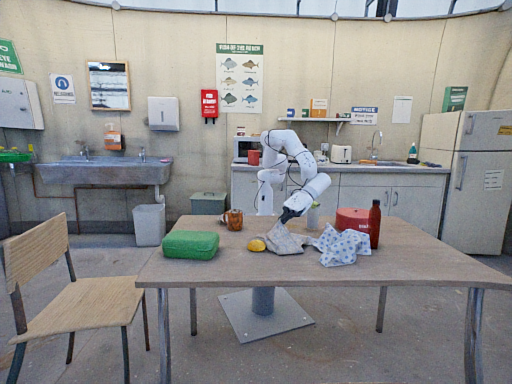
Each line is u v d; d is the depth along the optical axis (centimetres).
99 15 290.2
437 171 274.8
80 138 312.2
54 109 305.2
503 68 318.9
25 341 116.1
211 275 99.5
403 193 281.6
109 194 325.7
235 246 124.3
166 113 298.8
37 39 292.7
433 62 315.2
